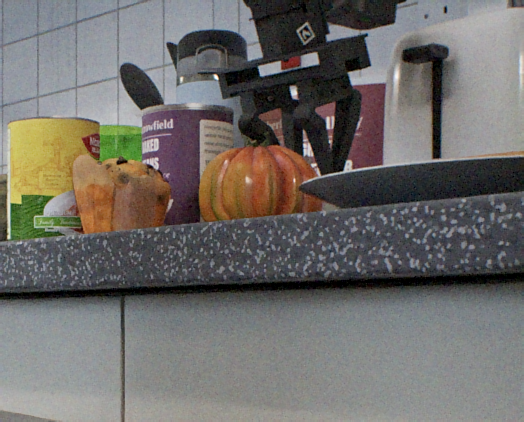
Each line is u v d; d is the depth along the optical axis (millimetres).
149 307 851
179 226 771
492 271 601
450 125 974
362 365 706
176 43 1689
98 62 1822
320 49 897
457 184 660
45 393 944
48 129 963
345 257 666
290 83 946
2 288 923
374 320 699
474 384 648
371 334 701
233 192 858
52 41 1912
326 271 677
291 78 938
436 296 667
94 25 1831
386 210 646
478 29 962
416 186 674
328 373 725
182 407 823
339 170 959
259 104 988
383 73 1414
